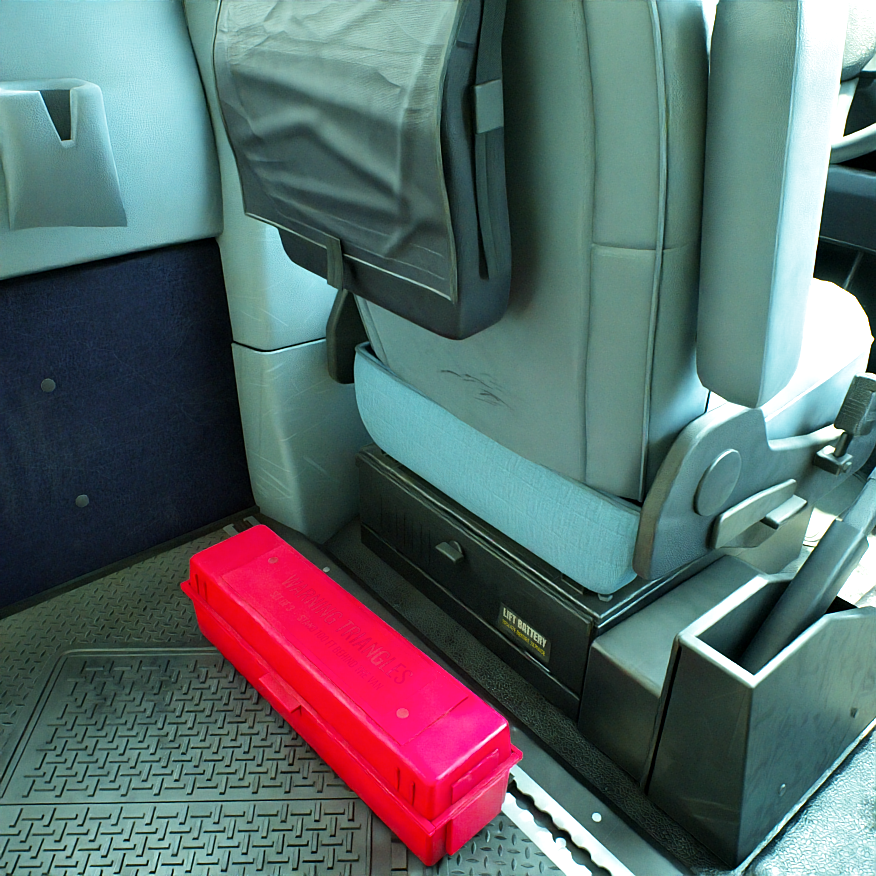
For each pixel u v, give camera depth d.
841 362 0.975
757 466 0.850
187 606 1.066
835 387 0.983
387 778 0.751
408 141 0.583
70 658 0.980
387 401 1.074
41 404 1.015
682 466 0.740
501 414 0.885
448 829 0.741
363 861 0.767
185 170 1.037
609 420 0.765
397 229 0.652
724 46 0.526
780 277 0.594
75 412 1.044
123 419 1.086
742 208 0.575
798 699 0.793
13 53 0.912
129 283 1.048
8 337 0.972
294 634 0.852
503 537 1.001
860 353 0.994
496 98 0.581
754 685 0.717
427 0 0.550
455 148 0.589
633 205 0.610
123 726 0.896
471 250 0.640
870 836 0.836
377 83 0.592
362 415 1.136
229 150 1.048
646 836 0.819
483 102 0.575
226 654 0.971
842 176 1.308
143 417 1.103
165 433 1.129
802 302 0.634
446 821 0.724
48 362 1.008
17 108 0.845
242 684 0.948
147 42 0.984
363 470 1.160
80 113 0.885
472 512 1.013
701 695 0.765
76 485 1.068
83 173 0.922
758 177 0.555
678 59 0.538
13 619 1.038
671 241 0.622
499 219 0.640
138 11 0.972
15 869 0.752
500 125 0.594
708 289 0.640
